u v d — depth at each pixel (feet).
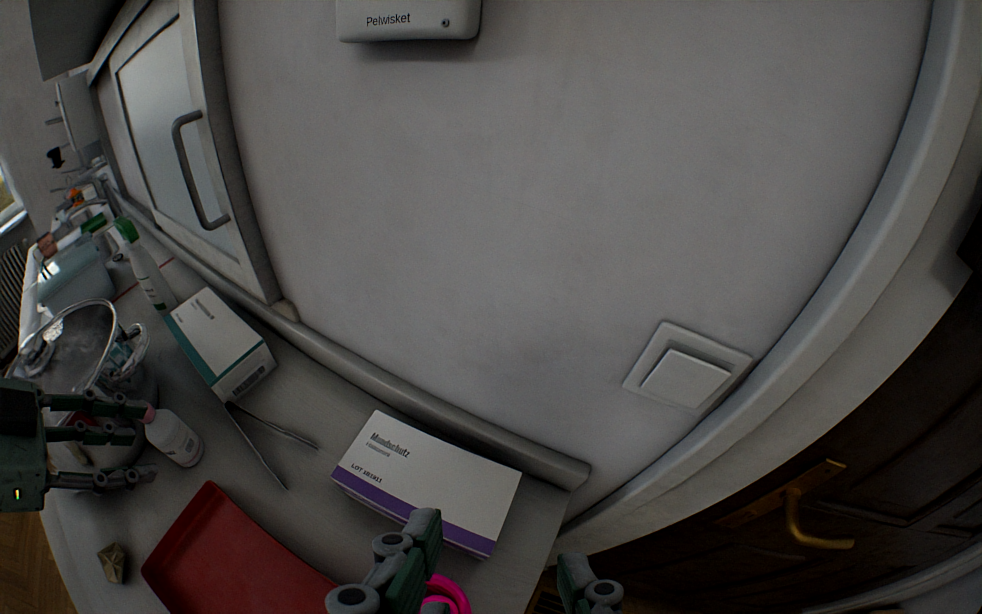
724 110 0.401
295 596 0.817
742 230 0.498
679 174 0.506
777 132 0.370
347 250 1.075
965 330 0.222
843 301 0.375
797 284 0.483
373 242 0.989
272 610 0.749
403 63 0.600
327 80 0.699
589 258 0.698
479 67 0.548
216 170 1.055
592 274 0.718
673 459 0.863
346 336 1.465
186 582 0.705
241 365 1.389
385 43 0.583
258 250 1.333
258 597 0.771
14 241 2.919
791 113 0.338
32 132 2.422
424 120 0.670
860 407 0.498
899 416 0.422
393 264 1.007
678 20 0.349
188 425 1.248
